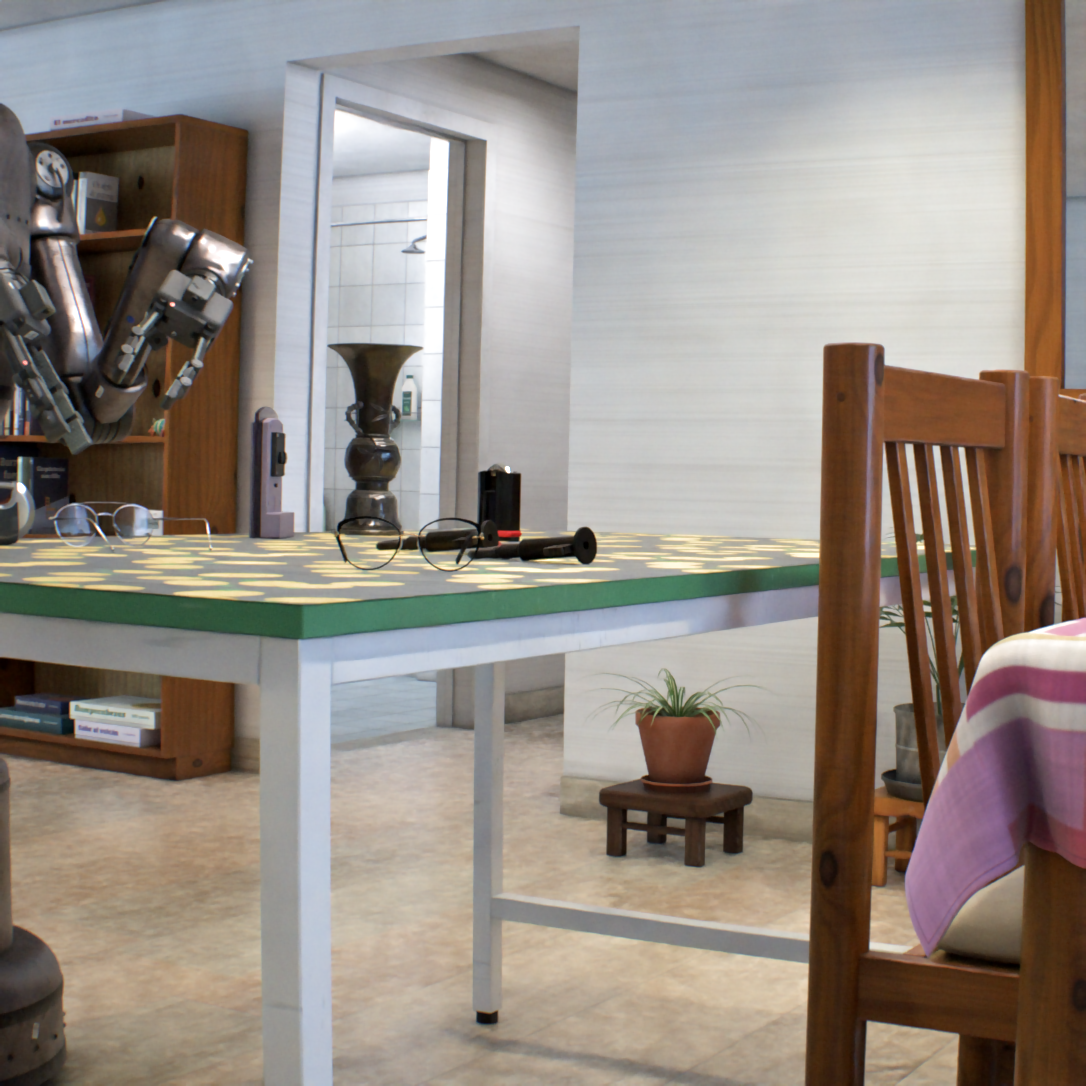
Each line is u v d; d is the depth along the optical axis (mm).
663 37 4870
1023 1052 1579
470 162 6608
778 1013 3098
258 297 5467
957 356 4494
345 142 8264
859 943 1781
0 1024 2402
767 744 4702
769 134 4728
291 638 1250
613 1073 2754
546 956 3449
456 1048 2853
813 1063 1785
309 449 5735
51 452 5812
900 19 4572
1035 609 2270
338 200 9261
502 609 1454
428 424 8044
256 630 1251
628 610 1656
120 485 5669
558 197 7032
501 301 6698
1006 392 2153
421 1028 2953
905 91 4564
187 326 2366
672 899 3959
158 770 5269
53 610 1339
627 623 1654
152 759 5280
